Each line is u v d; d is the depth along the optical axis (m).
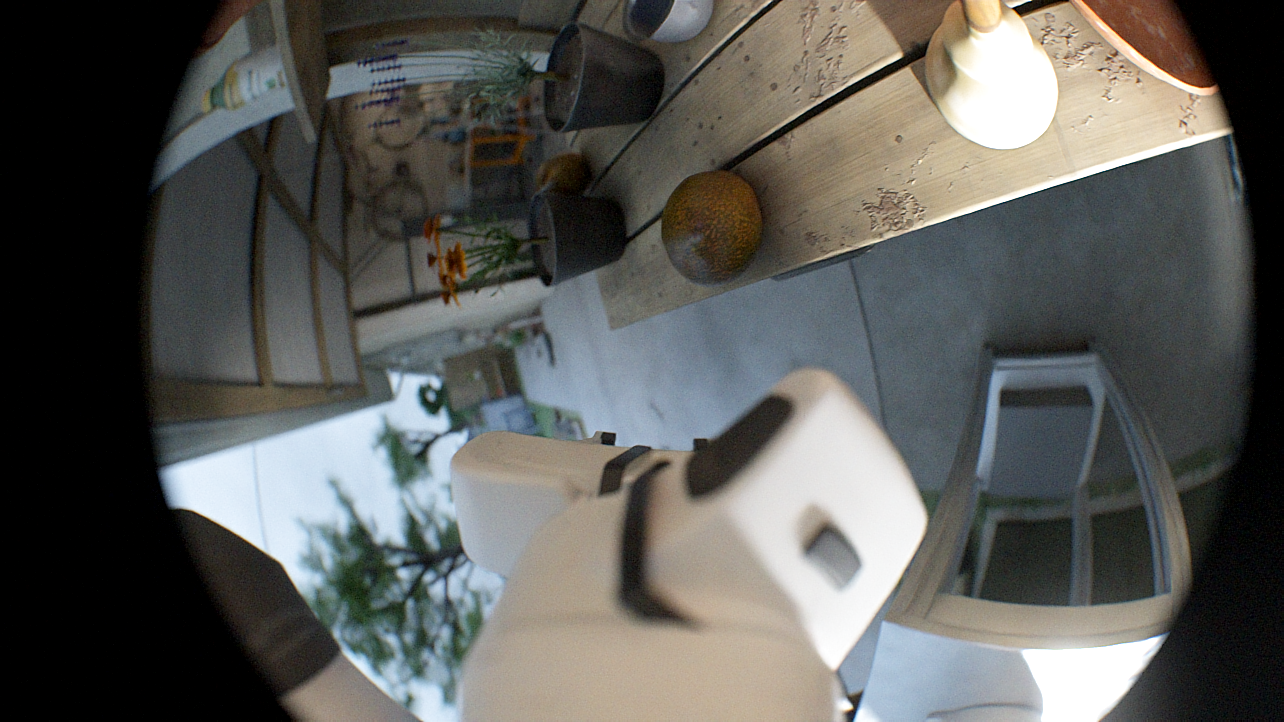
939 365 0.881
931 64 0.132
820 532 0.061
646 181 0.362
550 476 0.115
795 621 0.052
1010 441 0.544
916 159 0.165
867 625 1.184
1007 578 0.503
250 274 0.509
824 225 0.223
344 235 1.855
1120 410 0.262
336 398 1.258
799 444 0.065
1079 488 0.421
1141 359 0.347
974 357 0.790
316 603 1.244
